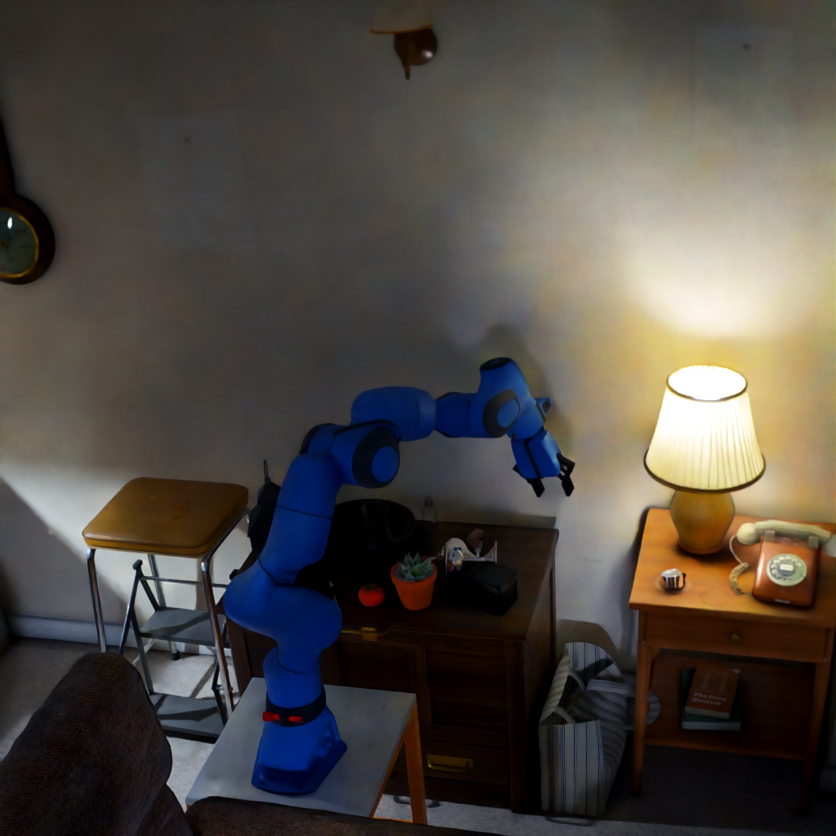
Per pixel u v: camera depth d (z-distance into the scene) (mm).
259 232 3009
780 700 3115
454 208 2825
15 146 3051
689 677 3187
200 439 3431
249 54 2738
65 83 2907
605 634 3405
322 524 2425
